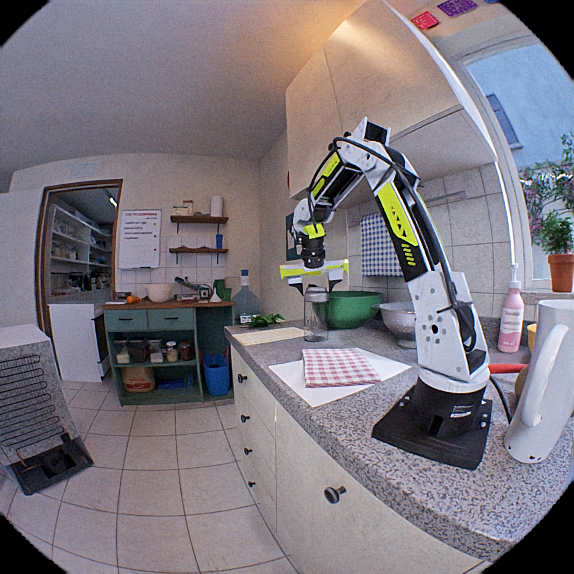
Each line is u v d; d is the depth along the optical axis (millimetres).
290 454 369
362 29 361
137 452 925
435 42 335
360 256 996
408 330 475
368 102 459
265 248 2158
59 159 1357
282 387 357
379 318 869
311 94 712
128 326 1448
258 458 585
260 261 2298
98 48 430
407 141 423
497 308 420
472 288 506
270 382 403
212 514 590
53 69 359
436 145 404
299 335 693
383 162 262
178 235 1994
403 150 470
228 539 448
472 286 506
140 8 287
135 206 1811
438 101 273
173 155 1927
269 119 1522
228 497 720
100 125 1159
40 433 453
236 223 2217
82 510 312
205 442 1165
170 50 675
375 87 419
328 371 392
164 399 1574
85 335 1659
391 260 761
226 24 564
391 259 761
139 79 838
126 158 1727
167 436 1161
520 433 80
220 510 624
